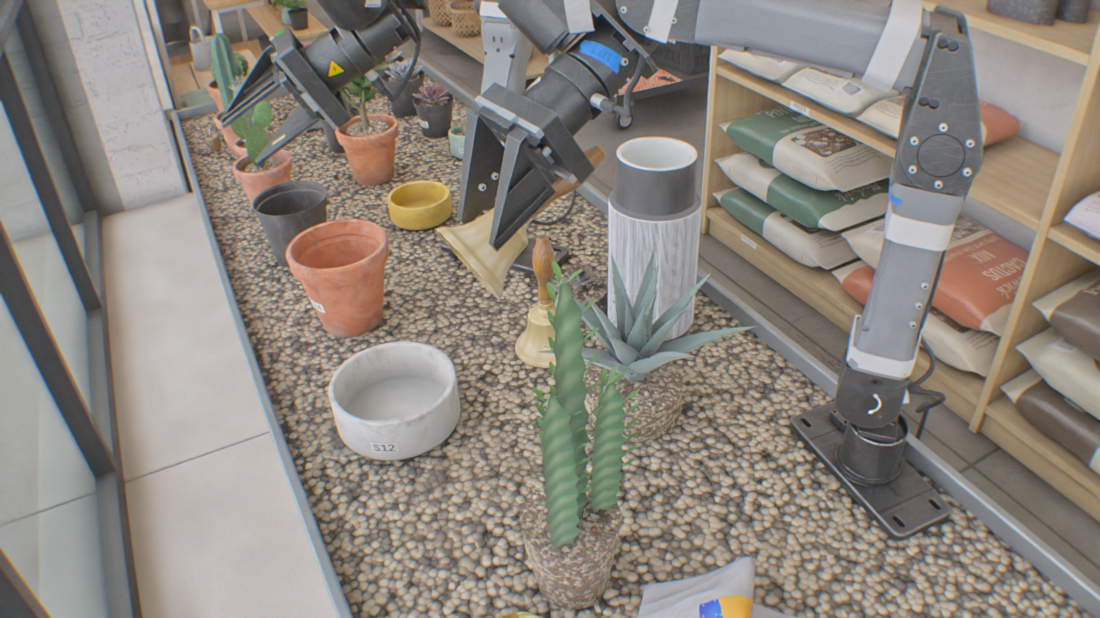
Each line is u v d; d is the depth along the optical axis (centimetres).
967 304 189.8
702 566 73.1
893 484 78.8
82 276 137.6
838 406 75.6
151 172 182.2
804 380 94.2
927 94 55.3
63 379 97.5
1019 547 72.0
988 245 206.6
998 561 71.5
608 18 62.6
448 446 86.8
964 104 54.6
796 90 214.8
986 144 189.9
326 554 72.3
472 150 67.9
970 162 56.8
